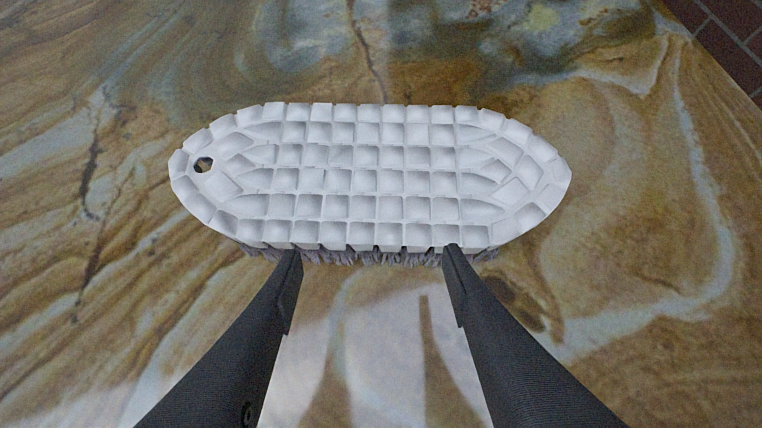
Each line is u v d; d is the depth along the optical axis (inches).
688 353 5.19
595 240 5.92
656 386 5.03
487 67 7.53
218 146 5.25
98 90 7.45
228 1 8.53
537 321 5.41
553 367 2.43
